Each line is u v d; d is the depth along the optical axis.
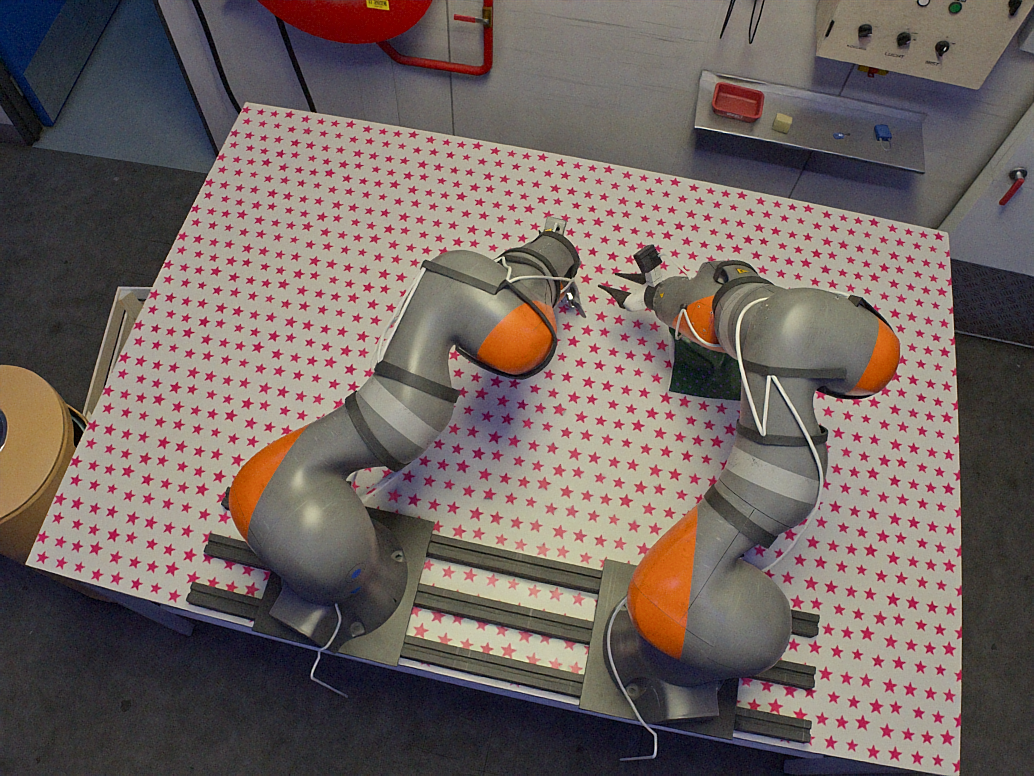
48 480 1.713
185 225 1.947
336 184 2.011
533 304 1.169
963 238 2.470
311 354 1.794
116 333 2.601
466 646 1.521
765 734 1.425
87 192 3.134
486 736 2.283
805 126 2.215
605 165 2.057
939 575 1.597
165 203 3.113
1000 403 2.800
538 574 1.546
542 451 1.703
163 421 1.713
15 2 2.903
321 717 2.293
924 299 1.899
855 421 1.750
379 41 2.151
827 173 2.511
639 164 2.662
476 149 2.071
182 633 2.354
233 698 2.308
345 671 2.354
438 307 1.159
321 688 2.330
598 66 2.332
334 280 1.883
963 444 2.725
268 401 1.740
